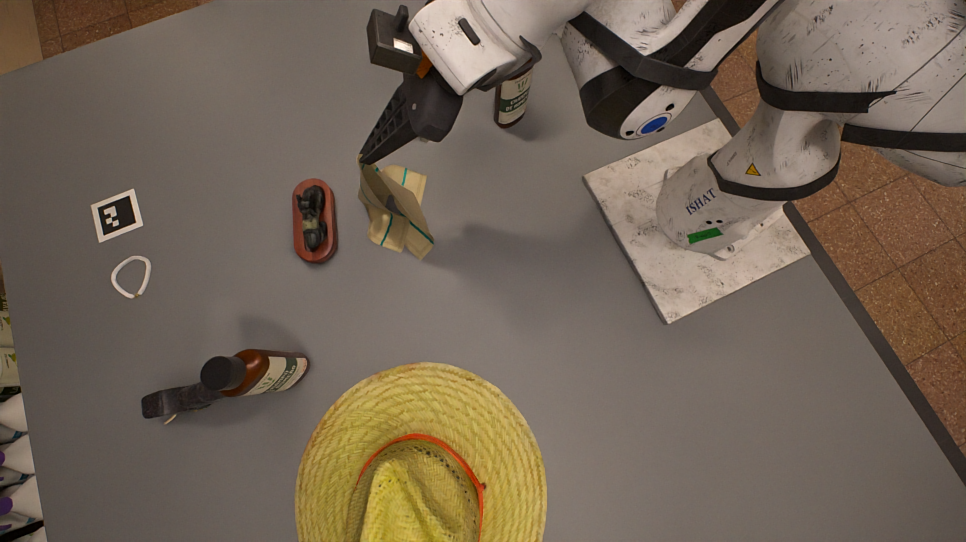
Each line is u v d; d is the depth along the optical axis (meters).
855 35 0.308
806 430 0.591
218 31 0.760
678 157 0.688
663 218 0.645
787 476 0.575
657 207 0.658
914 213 1.543
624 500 0.564
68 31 1.710
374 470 0.441
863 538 0.555
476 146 0.704
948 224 1.533
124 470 0.565
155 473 0.565
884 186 1.570
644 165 0.683
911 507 0.566
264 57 0.746
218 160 0.691
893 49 0.300
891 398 0.604
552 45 0.761
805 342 0.624
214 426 0.582
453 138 0.707
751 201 0.495
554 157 0.700
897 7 0.293
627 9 0.302
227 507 0.555
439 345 0.616
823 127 0.418
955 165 0.316
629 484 0.570
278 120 0.712
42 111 0.712
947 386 1.377
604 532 0.554
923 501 0.568
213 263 0.644
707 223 0.577
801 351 0.621
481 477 0.532
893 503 0.567
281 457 0.573
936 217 1.540
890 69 0.306
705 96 0.740
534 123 0.717
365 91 0.730
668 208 0.632
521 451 0.565
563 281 0.644
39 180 0.677
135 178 0.680
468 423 0.560
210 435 0.579
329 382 0.600
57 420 0.580
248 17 0.769
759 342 0.623
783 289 0.645
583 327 0.626
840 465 0.579
